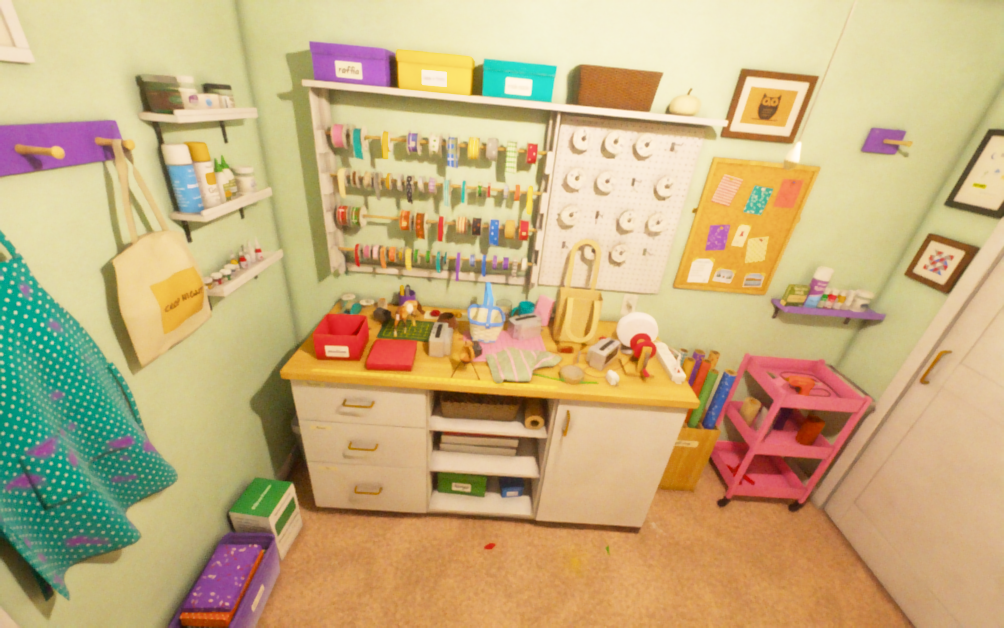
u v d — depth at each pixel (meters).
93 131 0.965
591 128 1.614
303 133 1.647
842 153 1.665
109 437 1.043
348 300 1.918
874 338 1.974
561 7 1.443
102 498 0.993
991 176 1.545
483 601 1.663
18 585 0.897
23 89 0.833
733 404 2.230
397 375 1.508
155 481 1.179
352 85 1.417
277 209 1.796
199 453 1.446
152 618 1.290
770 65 1.521
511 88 1.425
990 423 1.509
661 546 1.941
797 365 2.102
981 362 1.551
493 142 1.560
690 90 1.481
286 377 1.484
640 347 1.591
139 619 1.238
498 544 1.881
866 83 1.546
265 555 1.541
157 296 1.091
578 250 1.857
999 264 1.517
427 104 1.593
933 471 1.685
